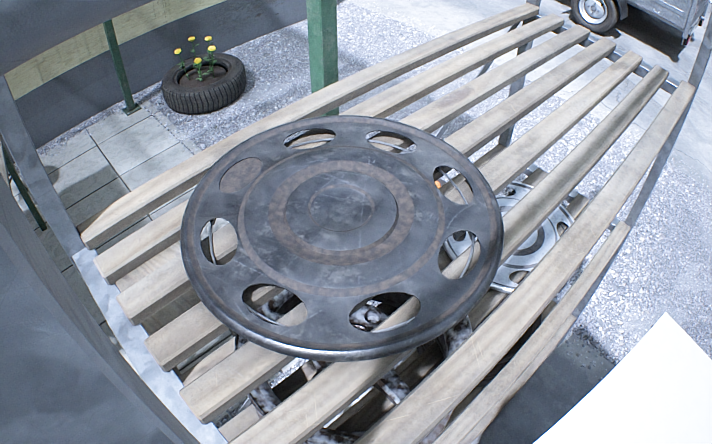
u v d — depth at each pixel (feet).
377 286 1.628
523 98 2.554
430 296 1.608
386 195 1.904
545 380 5.392
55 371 0.203
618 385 2.460
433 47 2.940
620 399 2.396
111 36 8.005
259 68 10.319
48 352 0.194
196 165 2.159
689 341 2.612
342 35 11.452
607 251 3.819
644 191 3.716
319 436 2.310
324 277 1.646
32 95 7.911
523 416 5.091
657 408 2.322
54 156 8.424
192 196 1.911
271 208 1.871
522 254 3.734
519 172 2.184
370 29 11.687
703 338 5.607
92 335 0.252
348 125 2.250
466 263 1.777
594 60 2.983
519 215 1.943
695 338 5.621
